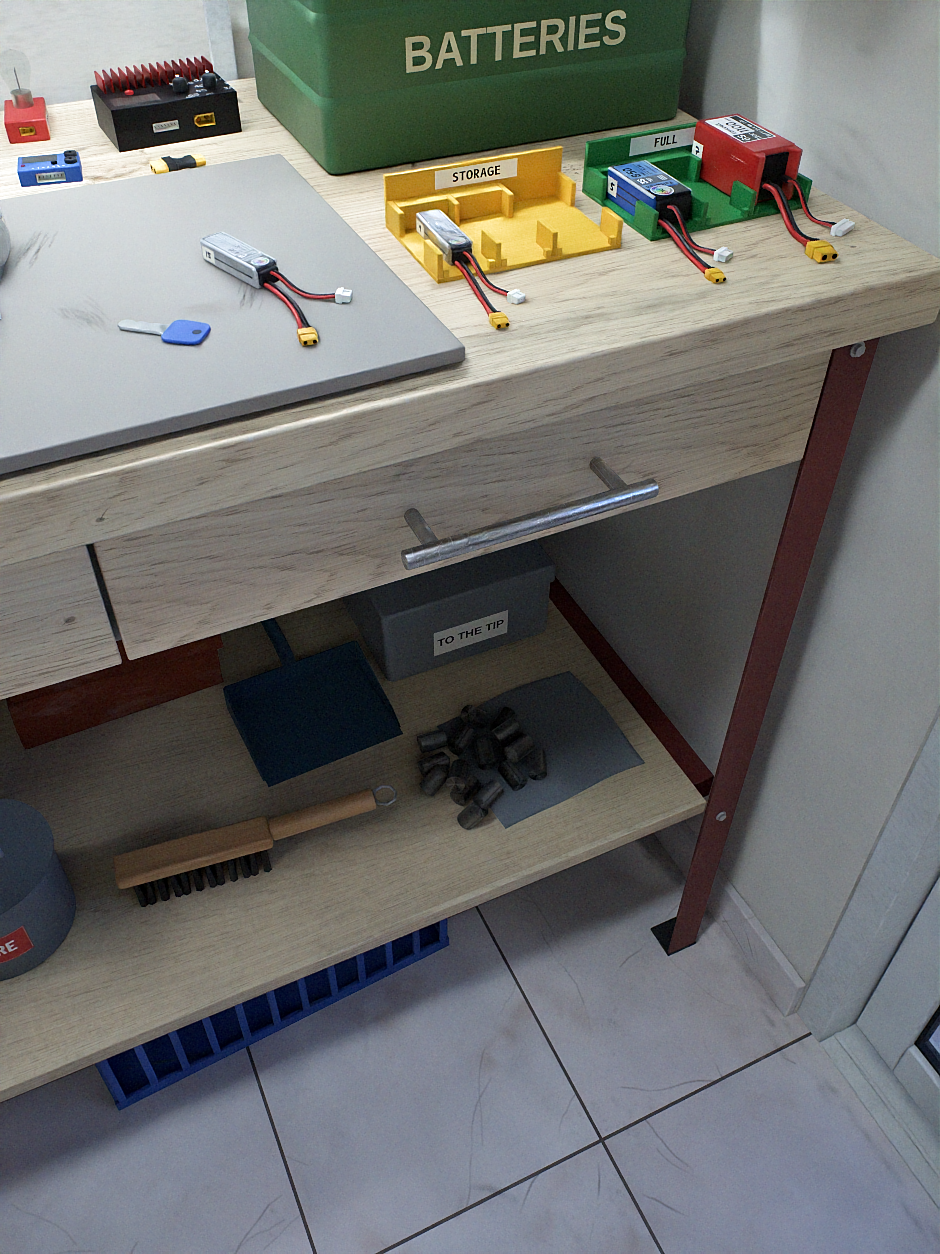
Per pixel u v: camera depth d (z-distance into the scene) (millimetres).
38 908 895
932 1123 1119
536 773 1073
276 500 592
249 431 536
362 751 1106
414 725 1132
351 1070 1168
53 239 662
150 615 605
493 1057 1180
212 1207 1068
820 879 1085
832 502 898
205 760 1095
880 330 686
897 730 908
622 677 1211
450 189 708
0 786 1068
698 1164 1102
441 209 701
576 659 1205
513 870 1005
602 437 670
